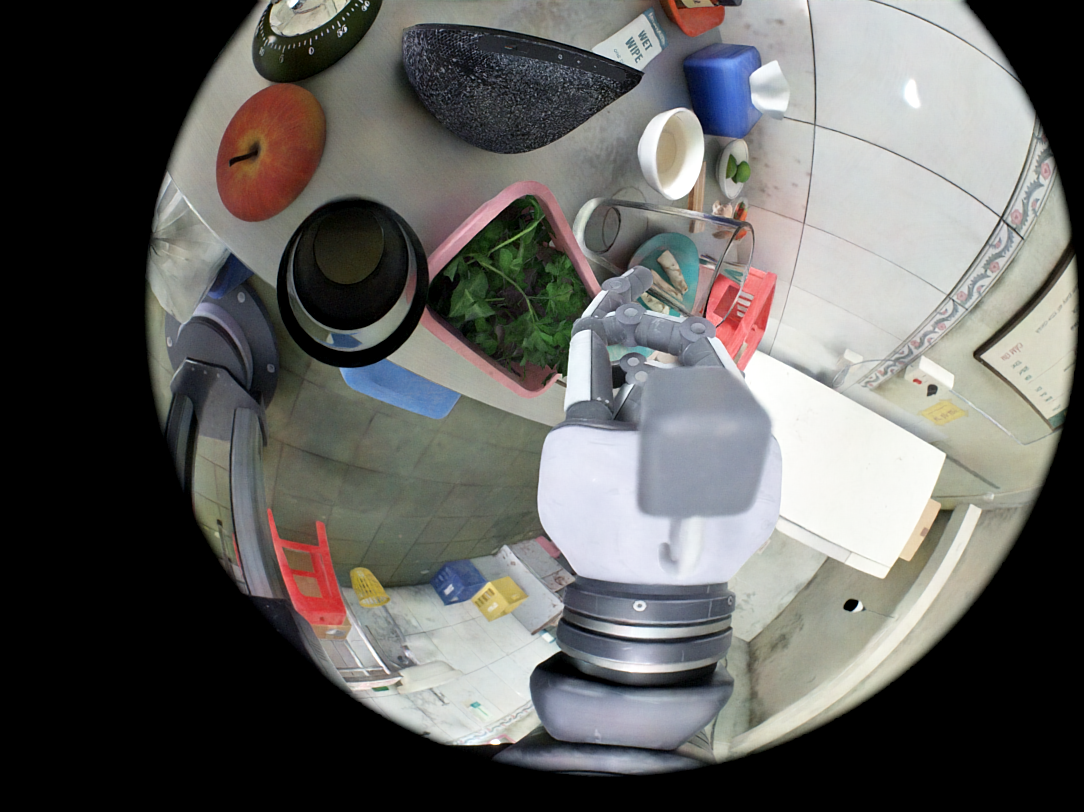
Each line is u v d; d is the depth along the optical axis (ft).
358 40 0.226
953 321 1.156
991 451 1.007
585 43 0.612
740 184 1.603
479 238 0.559
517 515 5.819
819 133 1.196
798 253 2.132
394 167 0.453
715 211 1.525
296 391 1.661
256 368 1.166
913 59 0.422
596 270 1.081
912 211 1.043
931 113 0.549
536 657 3.442
